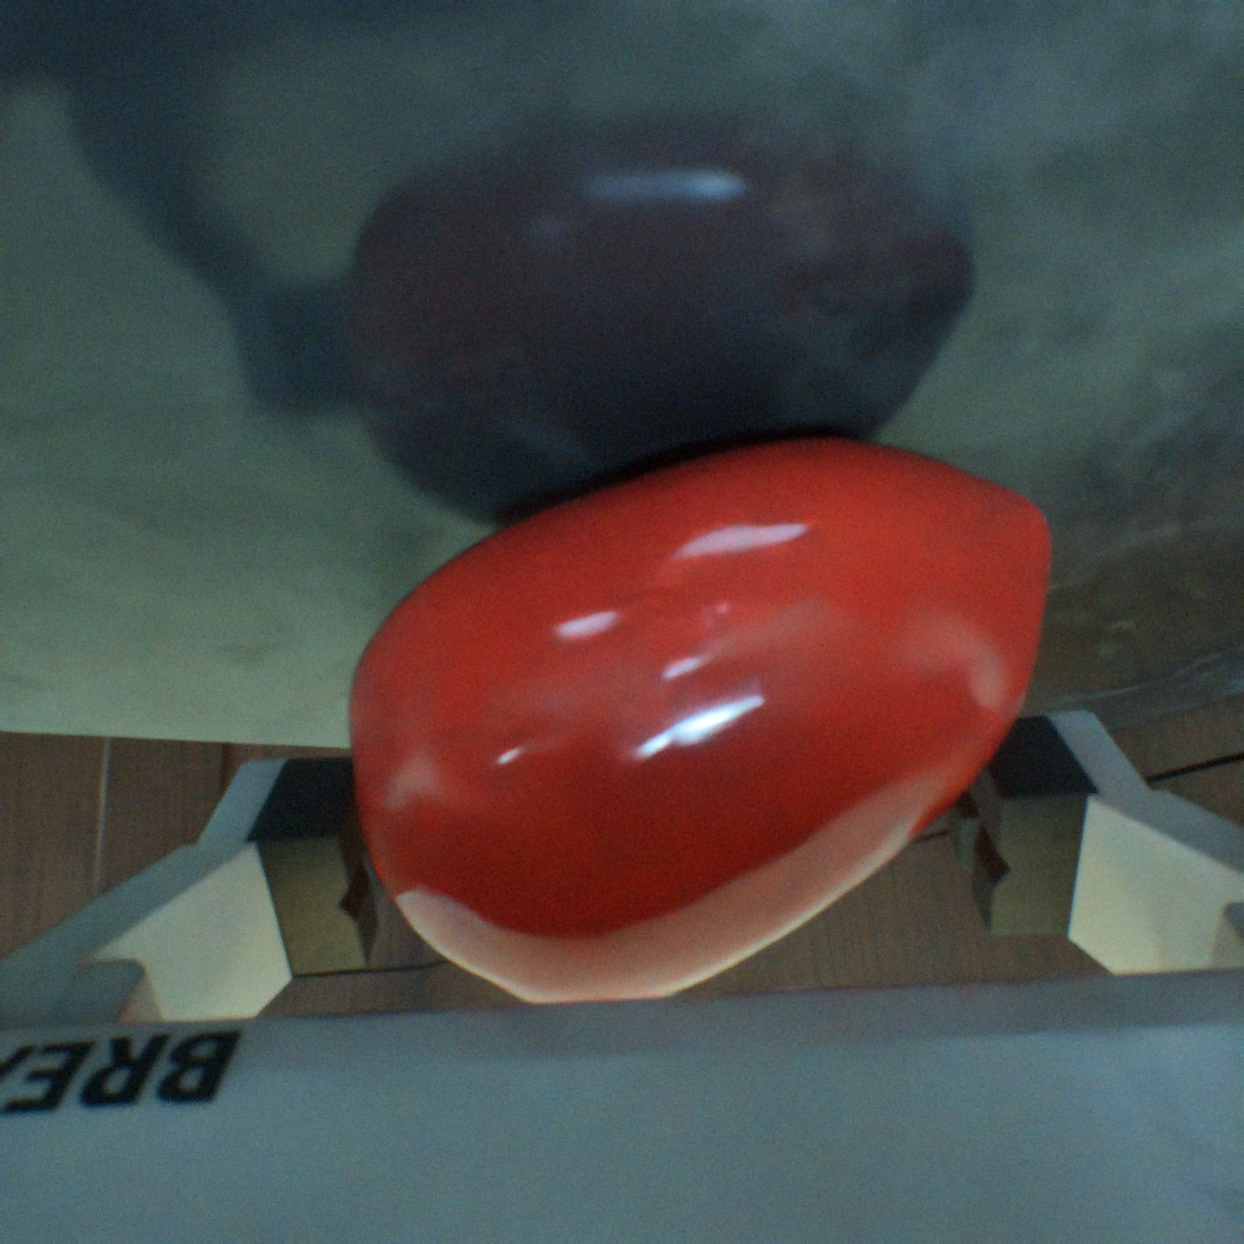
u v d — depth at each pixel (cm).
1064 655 19.8
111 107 6.5
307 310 8.5
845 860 9.6
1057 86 7.2
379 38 6.3
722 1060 6.8
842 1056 6.8
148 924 9.7
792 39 6.6
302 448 10.4
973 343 9.9
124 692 16.3
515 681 9.1
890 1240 5.7
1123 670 21.2
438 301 8.5
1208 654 20.8
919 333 9.7
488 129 7.0
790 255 8.5
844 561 8.9
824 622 8.8
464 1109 6.6
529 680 9.1
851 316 9.3
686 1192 6.0
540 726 9.0
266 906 10.9
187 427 9.8
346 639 15.2
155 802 55.5
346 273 8.1
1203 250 9.0
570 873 9.1
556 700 9.0
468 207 7.6
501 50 6.4
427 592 10.3
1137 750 26.9
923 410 10.9
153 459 10.3
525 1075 6.8
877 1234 5.7
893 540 9.0
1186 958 9.9
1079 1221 5.7
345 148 7.0
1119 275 9.2
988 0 6.5
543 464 11.2
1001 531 9.5
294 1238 5.9
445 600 10.0
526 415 10.2
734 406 10.5
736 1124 6.4
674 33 6.5
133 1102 6.8
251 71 6.4
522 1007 7.5
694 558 9.1
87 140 6.7
